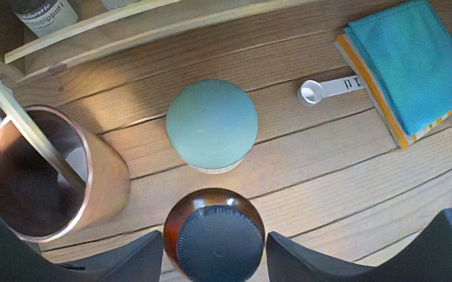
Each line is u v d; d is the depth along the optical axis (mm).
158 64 366
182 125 276
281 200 342
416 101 357
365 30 372
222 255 113
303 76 369
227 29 376
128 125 354
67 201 330
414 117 349
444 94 360
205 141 274
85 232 329
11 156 245
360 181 347
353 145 354
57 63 239
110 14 208
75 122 223
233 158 273
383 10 381
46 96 357
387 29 374
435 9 395
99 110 355
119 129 352
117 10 209
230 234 114
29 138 226
